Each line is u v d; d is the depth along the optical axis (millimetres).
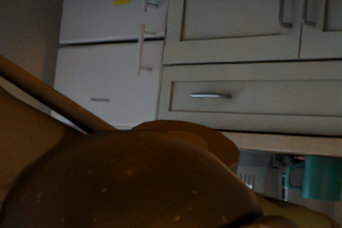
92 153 74
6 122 81
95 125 83
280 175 2187
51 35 2905
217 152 127
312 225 115
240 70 1877
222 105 1918
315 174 1794
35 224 71
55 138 79
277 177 2401
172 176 72
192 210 70
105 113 2282
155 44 2148
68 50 2460
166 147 75
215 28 1964
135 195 70
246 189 77
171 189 70
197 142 128
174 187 71
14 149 78
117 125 2243
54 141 79
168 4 2130
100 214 69
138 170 71
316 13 1723
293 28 1767
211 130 134
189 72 2010
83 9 2423
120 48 2263
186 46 2026
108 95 2281
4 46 2799
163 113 2068
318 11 1719
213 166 76
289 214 116
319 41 1708
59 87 2475
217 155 126
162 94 2079
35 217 71
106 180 71
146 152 74
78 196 70
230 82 1906
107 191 70
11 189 76
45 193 71
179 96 2038
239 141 1817
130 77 2213
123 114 2219
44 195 71
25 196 73
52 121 83
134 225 68
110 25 2311
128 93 2212
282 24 1755
